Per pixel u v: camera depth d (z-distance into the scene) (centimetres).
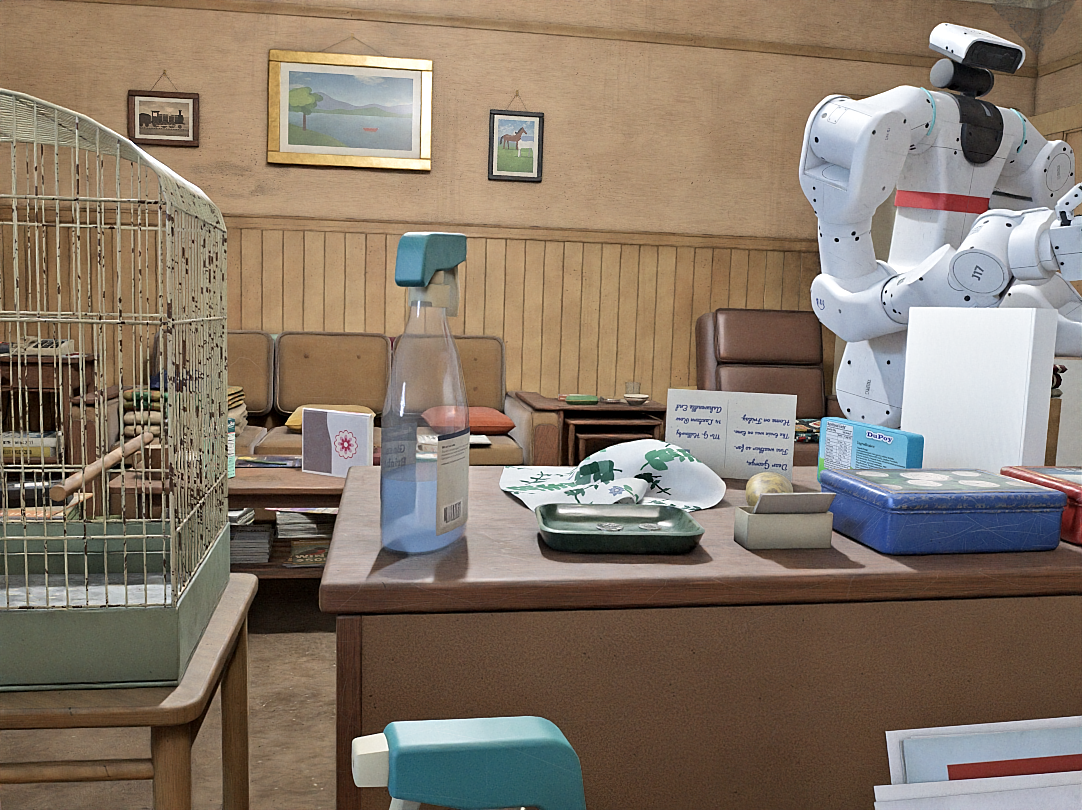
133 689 66.2
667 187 453.9
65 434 383.2
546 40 436.5
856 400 157.6
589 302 453.1
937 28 146.7
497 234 441.6
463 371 421.5
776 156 461.0
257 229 424.3
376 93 425.6
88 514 339.4
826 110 142.1
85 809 166.9
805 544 74.2
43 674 65.0
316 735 200.0
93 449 337.0
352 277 433.6
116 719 63.1
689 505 89.1
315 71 420.4
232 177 421.1
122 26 406.1
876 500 73.2
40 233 409.5
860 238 147.1
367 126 426.1
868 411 155.4
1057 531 74.8
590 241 449.1
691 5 445.5
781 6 452.7
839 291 146.4
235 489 248.5
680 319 461.4
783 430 103.1
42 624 64.6
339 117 423.7
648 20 443.1
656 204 454.0
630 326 457.8
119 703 63.8
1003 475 82.6
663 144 451.2
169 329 64.1
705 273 460.8
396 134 428.4
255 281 426.8
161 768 65.2
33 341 395.6
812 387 421.2
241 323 428.2
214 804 170.7
